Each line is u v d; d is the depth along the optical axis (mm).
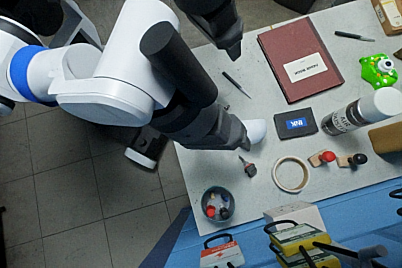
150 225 1414
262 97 630
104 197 1463
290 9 1666
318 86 606
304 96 603
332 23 664
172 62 191
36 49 300
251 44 664
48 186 1496
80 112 243
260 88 635
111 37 220
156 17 223
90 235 1420
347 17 665
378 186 553
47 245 1421
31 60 289
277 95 629
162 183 1461
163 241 694
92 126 1565
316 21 668
